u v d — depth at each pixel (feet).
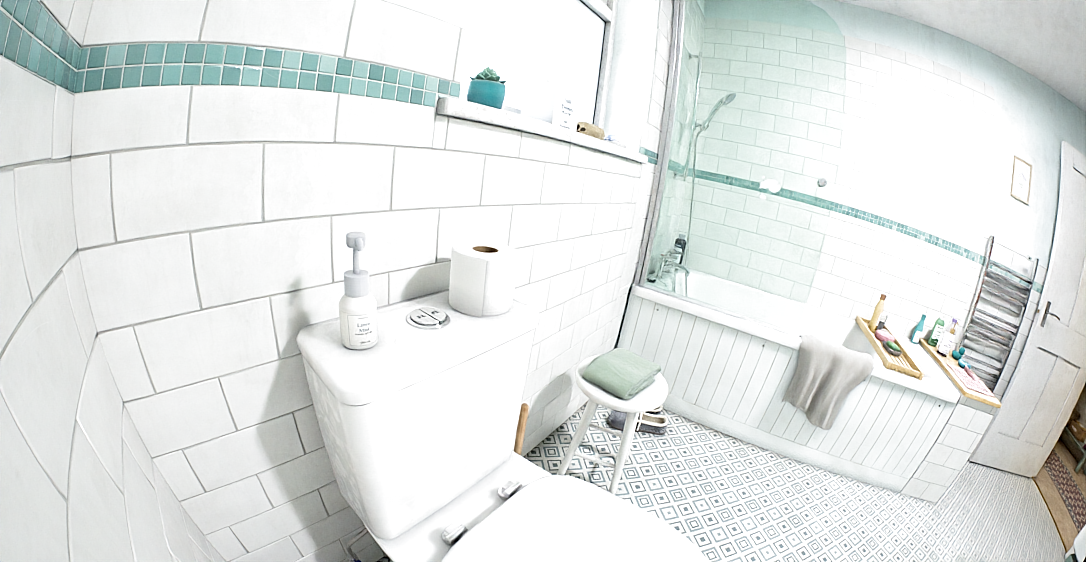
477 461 1.963
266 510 1.406
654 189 4.781
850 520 2.489
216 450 1.160
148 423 0.862
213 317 1.120
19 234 0.210
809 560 2.156
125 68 0.562
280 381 1.439
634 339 5.286
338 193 1.490
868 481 2.982
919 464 2.429
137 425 0.813
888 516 2.287
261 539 1.368
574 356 4.222
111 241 0.696
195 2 0.680
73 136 0.464
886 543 1.910
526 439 3.852
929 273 3.655
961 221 3.065
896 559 1.613
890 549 1.796
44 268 0.328
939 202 3.364
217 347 1.150
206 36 0.781
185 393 1.027
